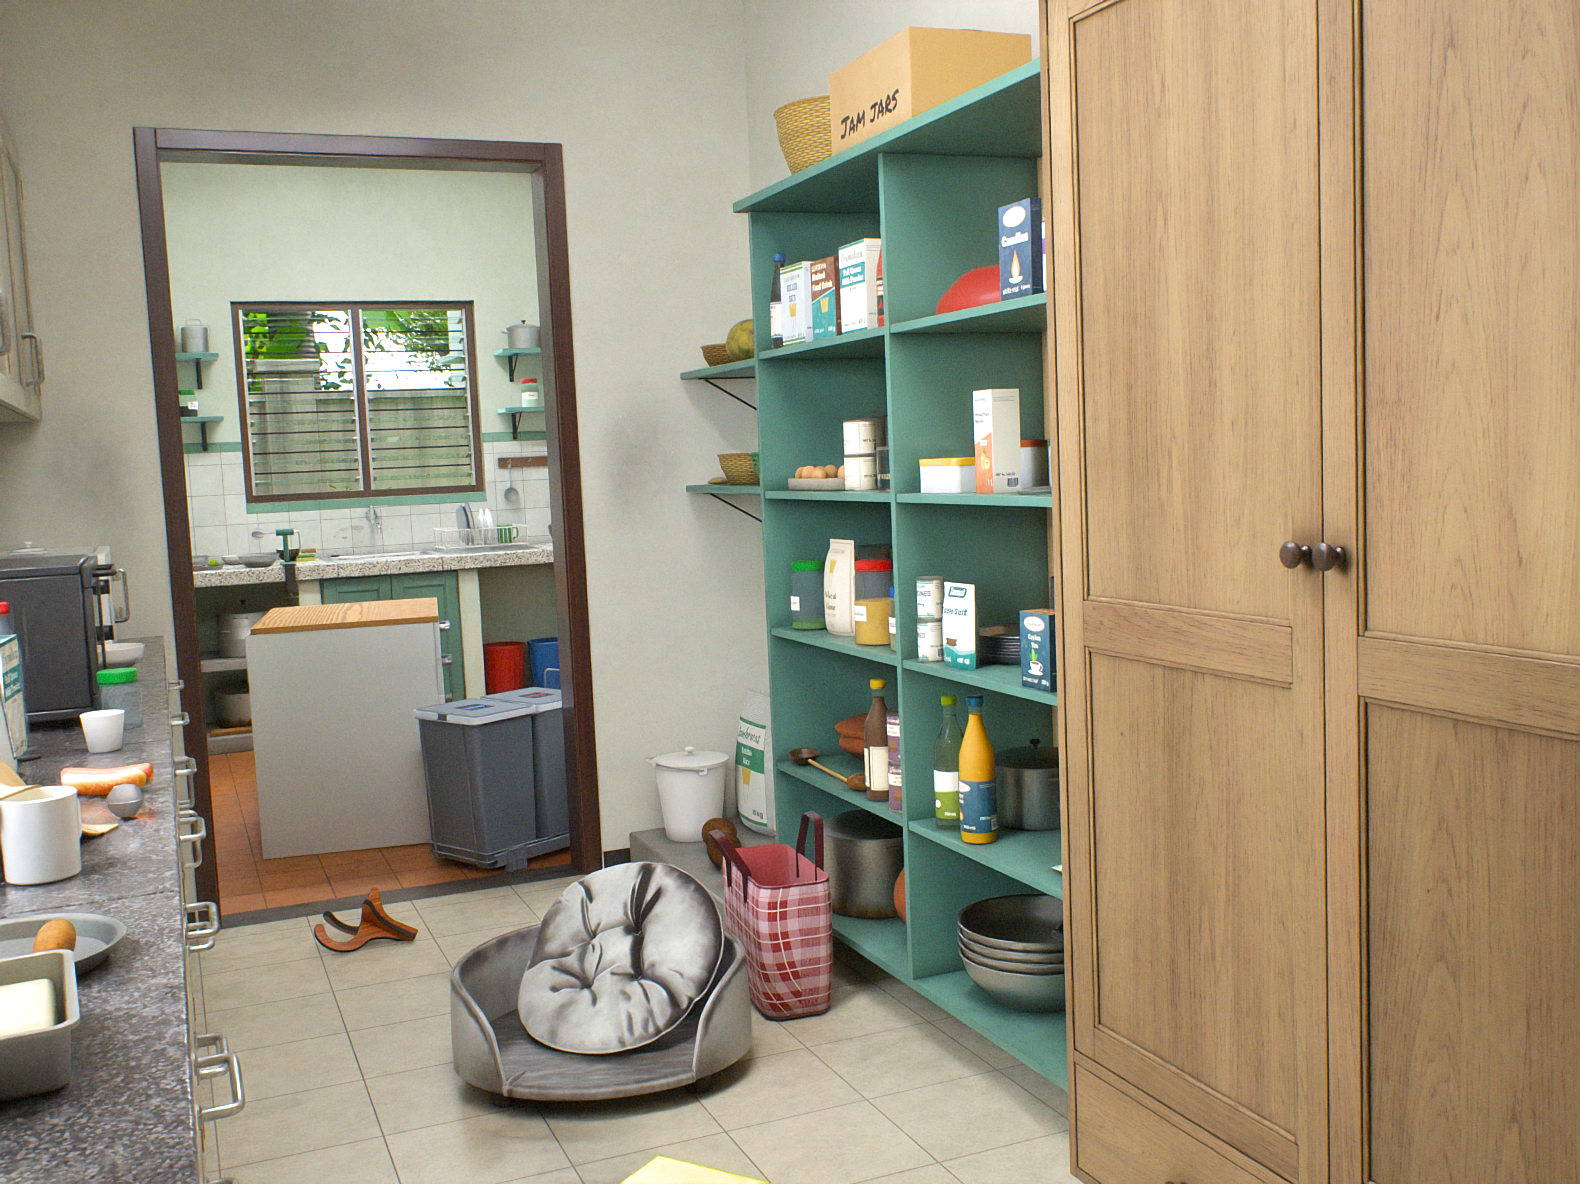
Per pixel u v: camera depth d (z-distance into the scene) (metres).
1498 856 1.645
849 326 3.338
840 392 3.910
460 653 7.404
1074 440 2.324
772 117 4.570
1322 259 1.809
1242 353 1.965
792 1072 3.150
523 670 7.702
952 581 3.234
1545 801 1.583
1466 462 1.644
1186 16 2.016
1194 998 2.166
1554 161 1.514
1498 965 1.657
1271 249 1.900
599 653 4.693
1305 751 1.902
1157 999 2.250
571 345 4.577
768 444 3.842
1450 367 1.654
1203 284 2.027
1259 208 1.915
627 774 4.757
